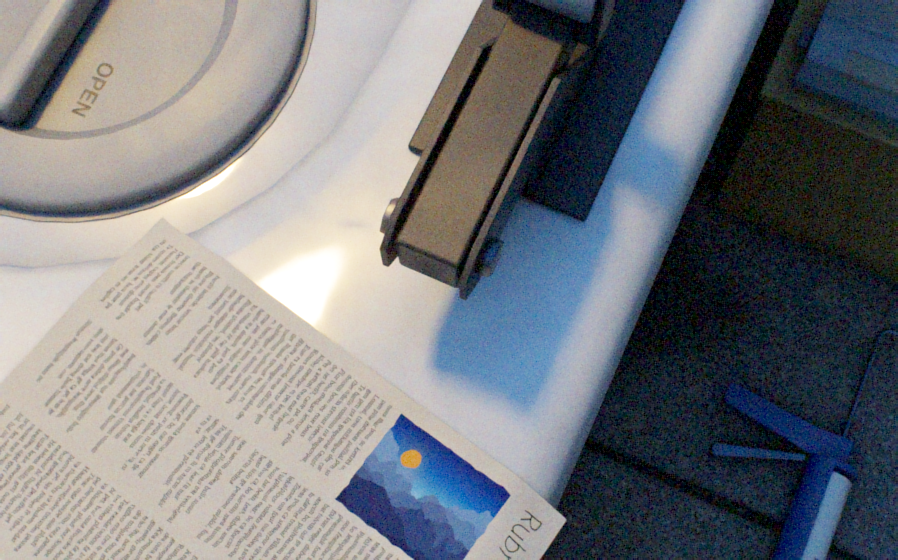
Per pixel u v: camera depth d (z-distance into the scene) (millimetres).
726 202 1476
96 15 582
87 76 572
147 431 487
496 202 437
